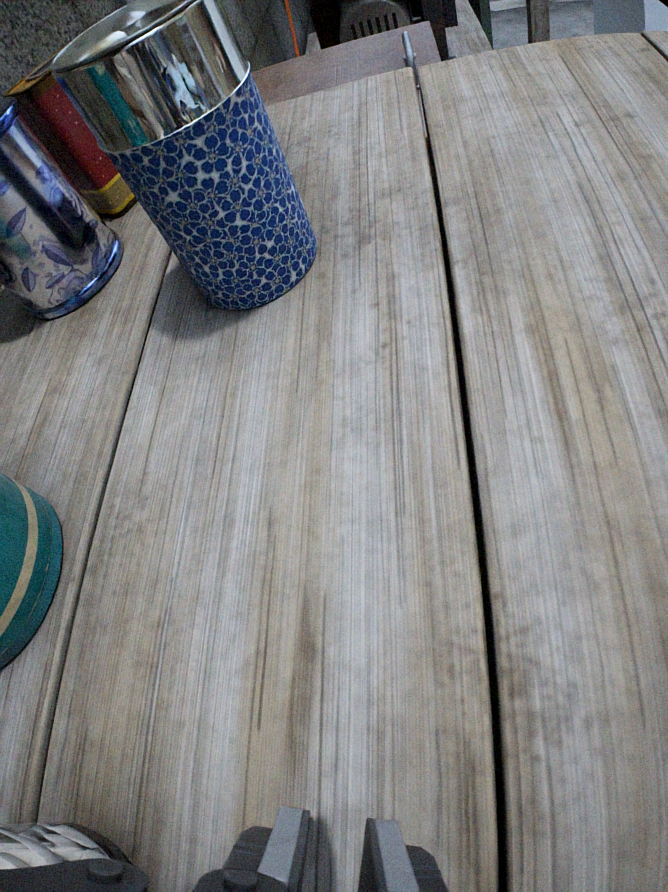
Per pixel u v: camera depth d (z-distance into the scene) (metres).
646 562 0.127
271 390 0.196
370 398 0.180
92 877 0.055
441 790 0.117
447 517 0.150
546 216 0.196
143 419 0.211
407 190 0.230
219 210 0.179
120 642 0.164
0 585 0.158
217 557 0.168
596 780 0.107
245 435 0.190
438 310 0.190
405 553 0.149
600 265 0.176
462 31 1.111
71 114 0.253
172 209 0.178
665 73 0.222
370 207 0.232
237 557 0.166
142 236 0.285
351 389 0.184
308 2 1.480
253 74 0.693
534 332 0.172
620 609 0.124
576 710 0.116
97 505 0.199
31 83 0.236
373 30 0.936
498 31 1.881
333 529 0.160
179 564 0.171
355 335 0.196
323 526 0.161
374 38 0.637
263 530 0.168
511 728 0.119
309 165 0.267
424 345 0.184
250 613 0.155
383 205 0.230
